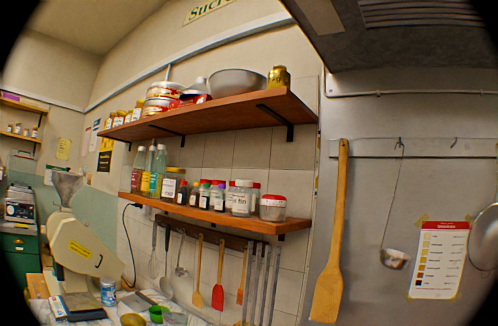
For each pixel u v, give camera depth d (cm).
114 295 73.0
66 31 161.6
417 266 46.4
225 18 103.6
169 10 143.9
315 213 65.5
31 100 156.1
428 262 44.9
